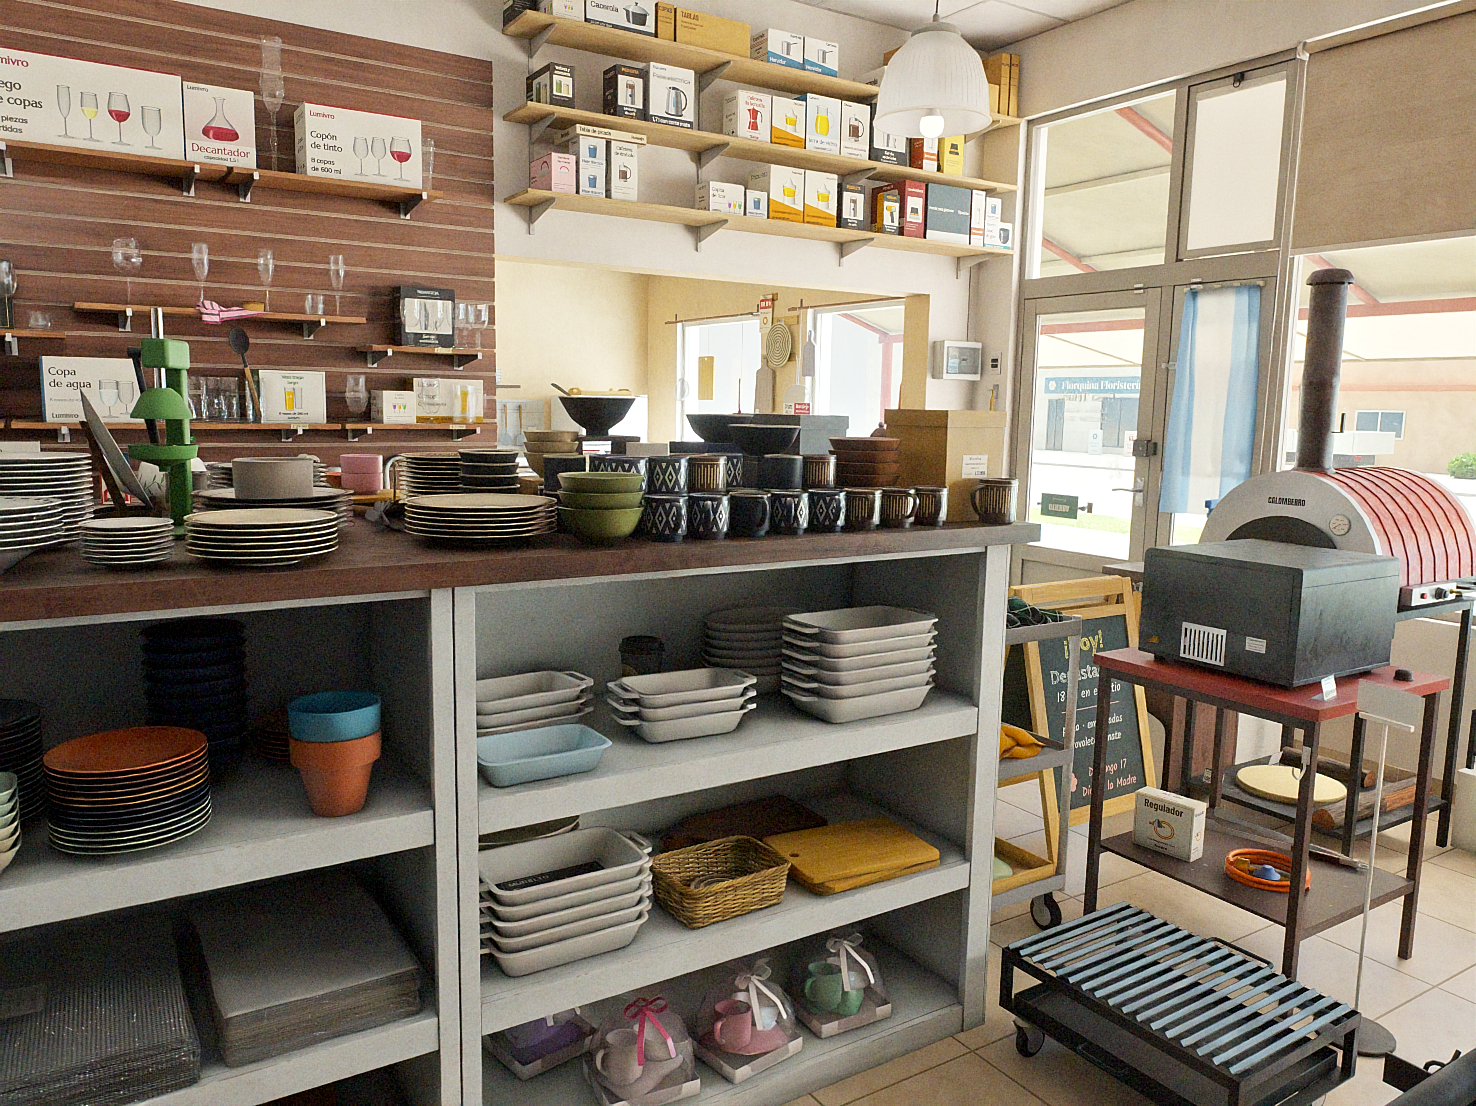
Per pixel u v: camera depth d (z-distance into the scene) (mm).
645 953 1983
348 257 4071
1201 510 4835
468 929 1774
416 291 4110
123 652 1902
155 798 1509
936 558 2508
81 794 1511
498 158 4348
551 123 4355
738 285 7810
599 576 1828
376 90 4064
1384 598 2708
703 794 2606
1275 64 4446
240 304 3894
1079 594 3469
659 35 4376
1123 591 3584
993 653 2359
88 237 3622
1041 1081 2290
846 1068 2282
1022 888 2823
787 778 2739
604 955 1973
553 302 8533
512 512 1773
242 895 2024
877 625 2429
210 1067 1625
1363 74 4102
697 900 2052
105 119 3403
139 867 1500
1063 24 5225
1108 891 3198
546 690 2177
